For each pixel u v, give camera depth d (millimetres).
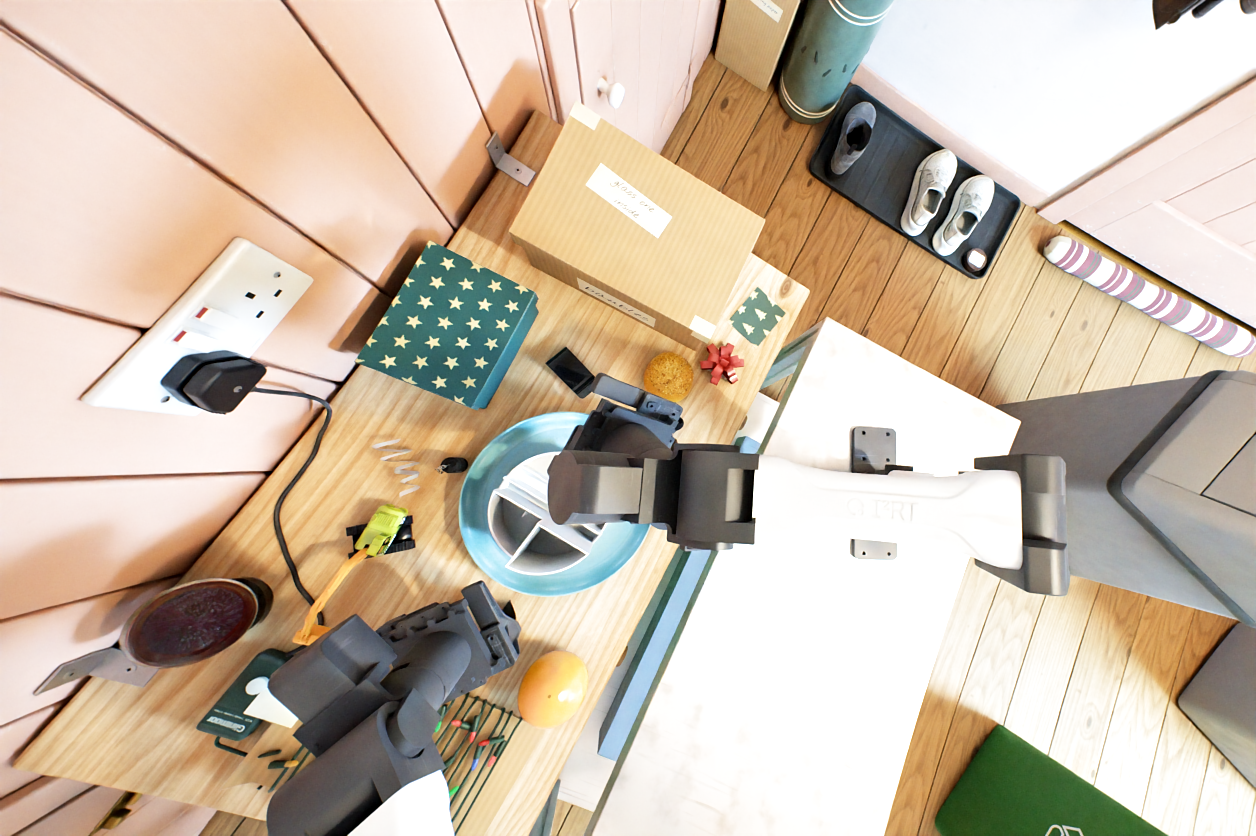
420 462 728
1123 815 1337
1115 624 1838
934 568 848
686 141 1658
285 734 666
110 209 401
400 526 697
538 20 720
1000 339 1849
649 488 421
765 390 1647
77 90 359
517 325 692
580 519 412
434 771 465
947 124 1781
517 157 790
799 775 774
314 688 474
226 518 687
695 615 759
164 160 411
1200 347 2007
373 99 537
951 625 1715
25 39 339
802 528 390
